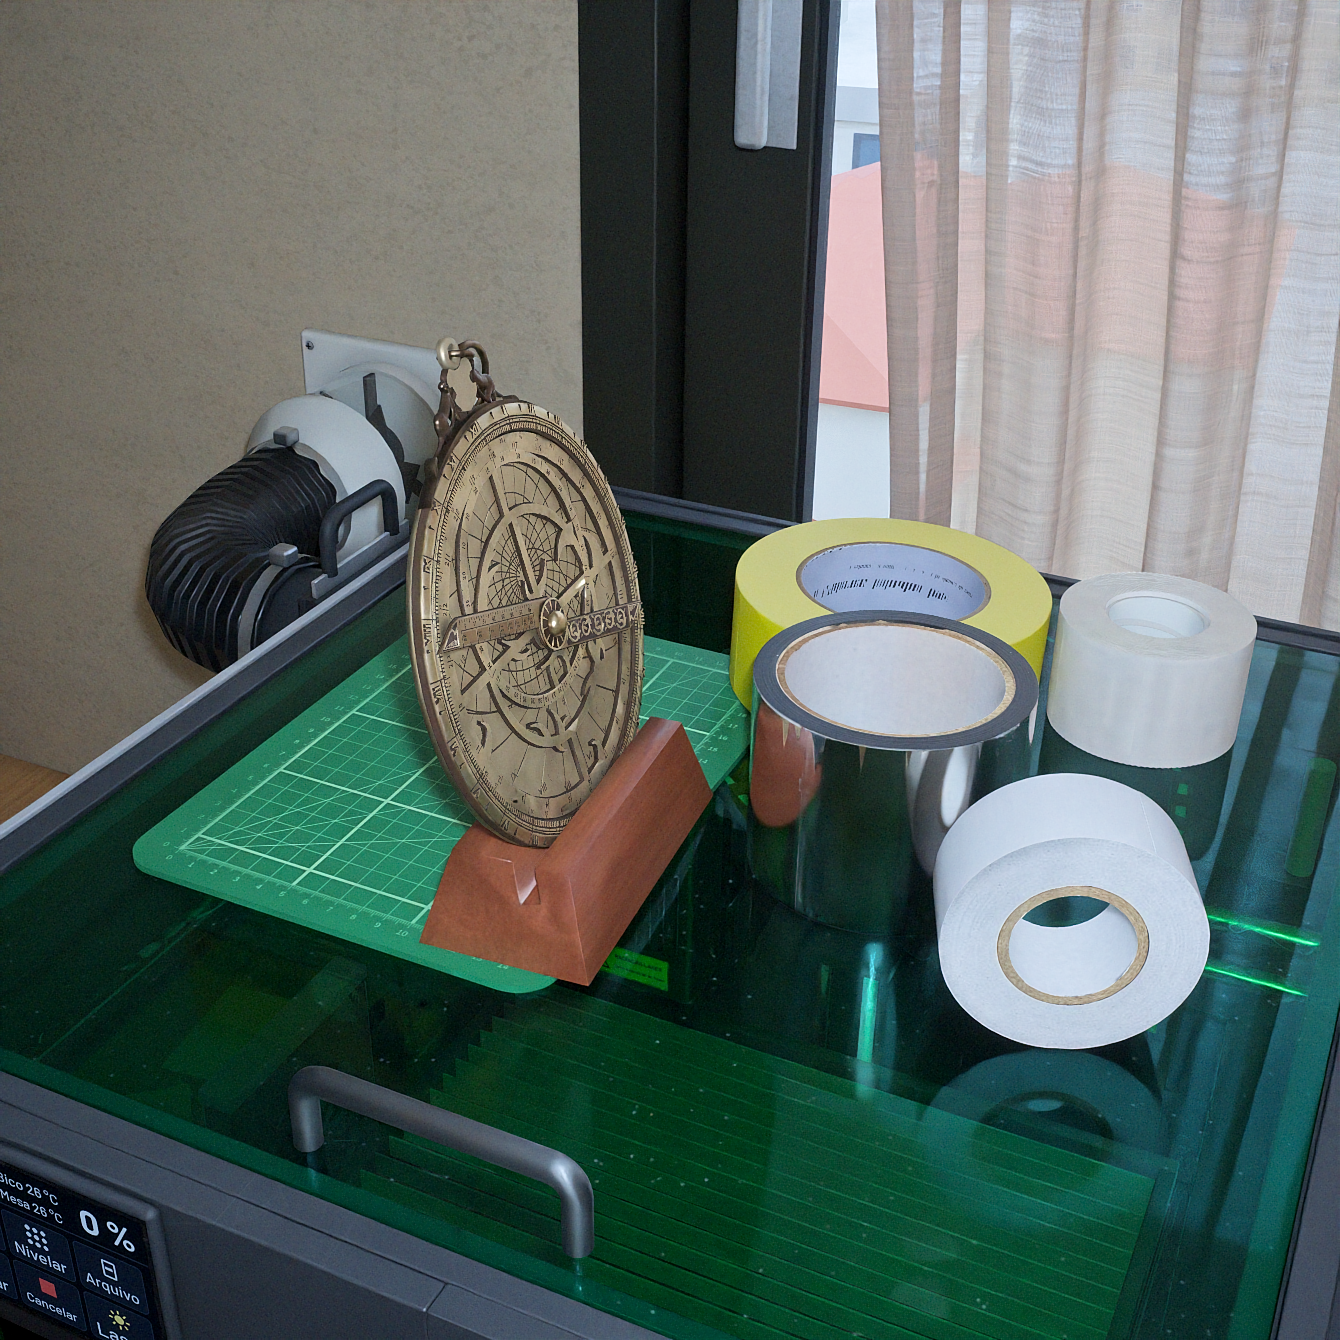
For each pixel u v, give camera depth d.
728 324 1.056
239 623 0.913
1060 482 0.900
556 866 0.571
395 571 0.847
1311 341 0.874
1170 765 0.699
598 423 1.087
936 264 0.877
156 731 0.719
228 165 1.138
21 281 1.263
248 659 0.769
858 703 0.659
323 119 1.091
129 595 1.359
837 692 0.654
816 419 1.082
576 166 1.029
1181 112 0.799
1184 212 0.800
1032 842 0.518
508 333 1.101
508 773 0.567
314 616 0.807
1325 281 0.859
